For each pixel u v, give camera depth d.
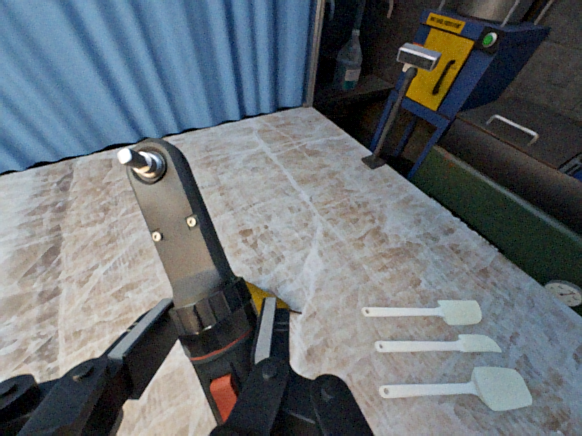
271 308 0.099
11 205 0.533
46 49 0.499
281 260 0.489
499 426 0.336
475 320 0.428
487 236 0.928
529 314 0.449
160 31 0.573
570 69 0.898
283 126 0.839
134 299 0.418
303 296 0.442
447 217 0.602
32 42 0.479
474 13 0.841
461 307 0.440
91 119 0.632
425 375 0.372
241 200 0.591
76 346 0.365
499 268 0.512
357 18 1.405
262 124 0.838
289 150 0.746
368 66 1.698
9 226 0.497
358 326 0.414
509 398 0.347
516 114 0.911
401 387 0.353
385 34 1.493
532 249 0.810
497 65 0.866
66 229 0.502
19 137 0.574
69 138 0.620
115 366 0.075
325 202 0.607
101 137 0.674
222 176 0.645
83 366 0.067
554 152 0.742
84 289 0.423
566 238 0.718
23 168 0.606
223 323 0.089
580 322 0.445
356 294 0.452
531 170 0.744
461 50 0.871
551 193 0.723
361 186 0.657
